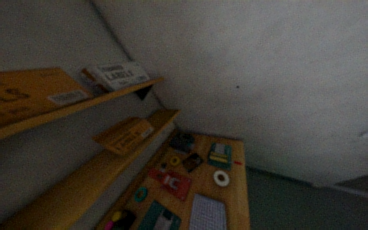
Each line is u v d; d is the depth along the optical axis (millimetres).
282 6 252
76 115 383
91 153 423
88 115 414
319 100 378
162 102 794
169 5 333
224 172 545
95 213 437
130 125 414
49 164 328
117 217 433
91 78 340
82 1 396
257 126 602
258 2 261
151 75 612
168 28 385
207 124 791
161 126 527
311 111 419
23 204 288
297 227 729
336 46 268
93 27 427
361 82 301
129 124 426
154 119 633
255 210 856
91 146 423
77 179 333
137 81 416
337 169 624
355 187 839
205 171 596
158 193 547
